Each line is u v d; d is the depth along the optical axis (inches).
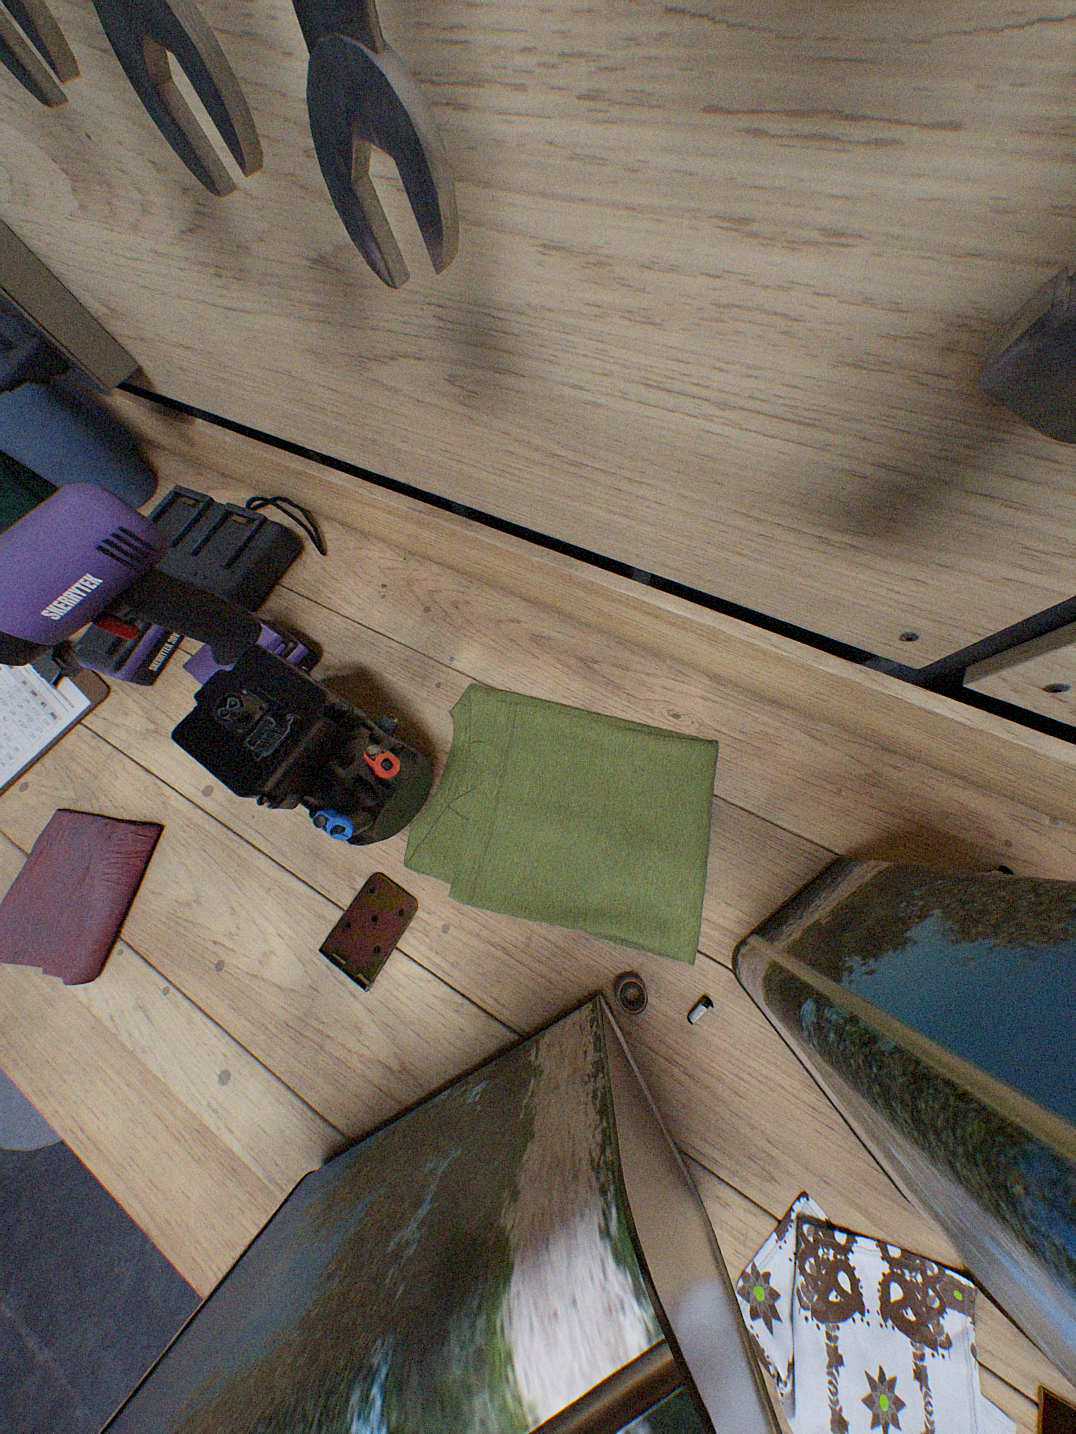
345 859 15.52
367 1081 13.07
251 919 15.09
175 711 18.48
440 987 13.77
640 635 16.43
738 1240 11.07
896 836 14.04
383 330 9.48
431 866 14.71
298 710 12.01
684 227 5.62
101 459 21.03
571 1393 4.79
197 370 14.88
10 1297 39.06
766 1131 11.77
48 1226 40.64
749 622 14.43
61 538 10.06
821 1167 11.41
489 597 18.98
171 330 13.49
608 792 15.00
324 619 19.44
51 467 20.01
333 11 4.12
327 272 8.86
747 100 4.52
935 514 7.26
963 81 3.87
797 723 15.67
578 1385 4.80
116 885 15.27
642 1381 4.76
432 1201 7.78
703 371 7.05
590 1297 5.13
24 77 6.21
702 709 16.21
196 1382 6.72
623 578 14.47
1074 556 6.80
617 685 16.89
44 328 14.20
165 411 20.36
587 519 11.79
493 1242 6.16
